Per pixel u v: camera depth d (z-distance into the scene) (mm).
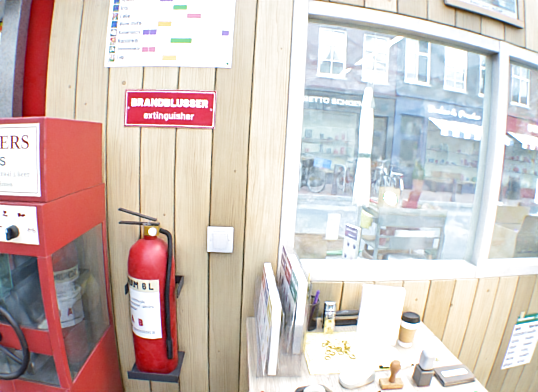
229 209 1122
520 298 1294
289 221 1144
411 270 1220
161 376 1017
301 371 884
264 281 1062
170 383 1232
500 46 1081
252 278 1172
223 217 1125
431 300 1247
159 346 1026
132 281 988
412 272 1222
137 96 1028
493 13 1035
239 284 1173
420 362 815
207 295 1174
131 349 1192
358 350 983
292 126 1087
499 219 1795
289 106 1075
